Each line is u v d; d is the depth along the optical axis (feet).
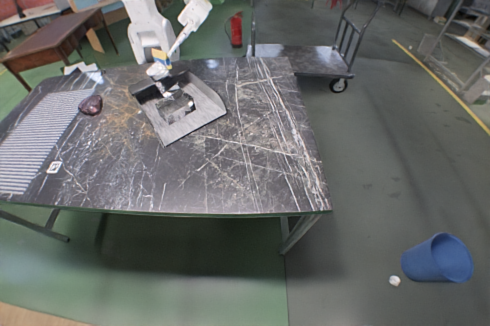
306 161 1.970
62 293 3.154
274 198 1.741
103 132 2.293
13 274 3.273
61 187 1.814
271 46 7.110
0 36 14.496
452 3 12.764
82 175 1.906
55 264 3.482
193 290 3.339
